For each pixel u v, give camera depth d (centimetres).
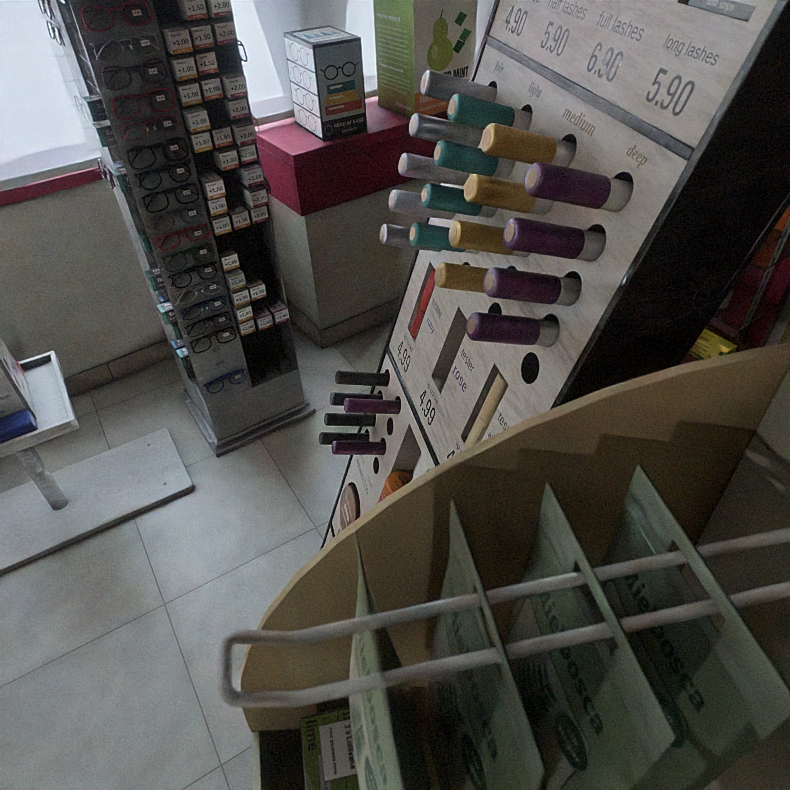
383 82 212.4
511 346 42.9
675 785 21.7
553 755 22.1
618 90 33.8
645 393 23.7
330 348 240.4
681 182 29.2
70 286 203.2
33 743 135.7
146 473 191.8
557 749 21.7
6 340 200.5
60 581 166.4
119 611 159.0
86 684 145.1
